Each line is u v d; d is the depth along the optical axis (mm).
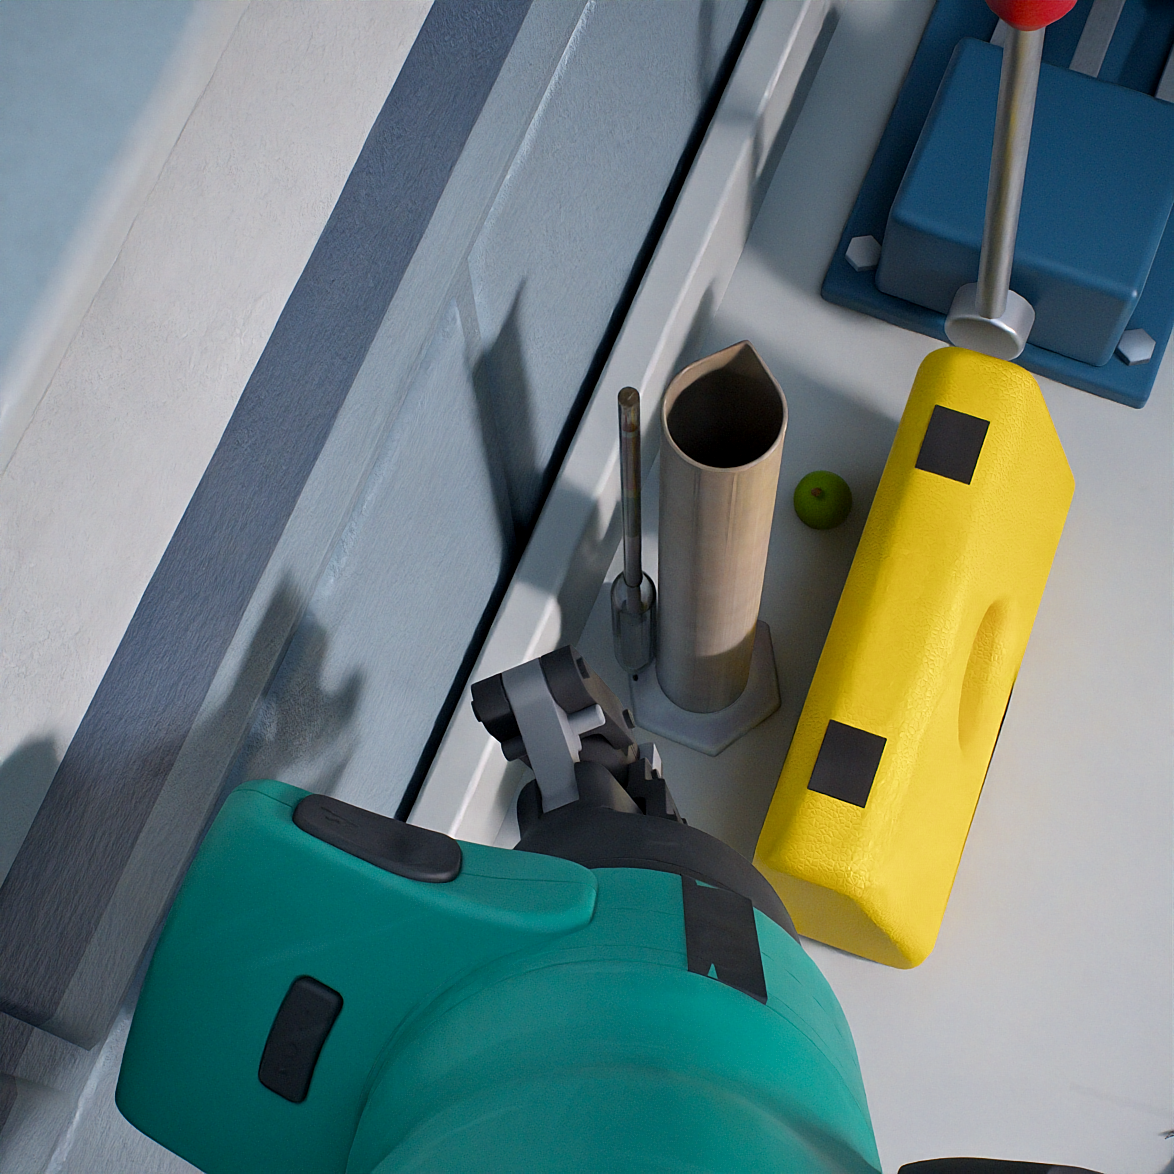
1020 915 766
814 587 809
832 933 733
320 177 408
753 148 783
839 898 675
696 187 766
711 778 786
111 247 282
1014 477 715
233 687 472
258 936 345
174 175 342
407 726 665
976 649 752
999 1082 747
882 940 713
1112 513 815
